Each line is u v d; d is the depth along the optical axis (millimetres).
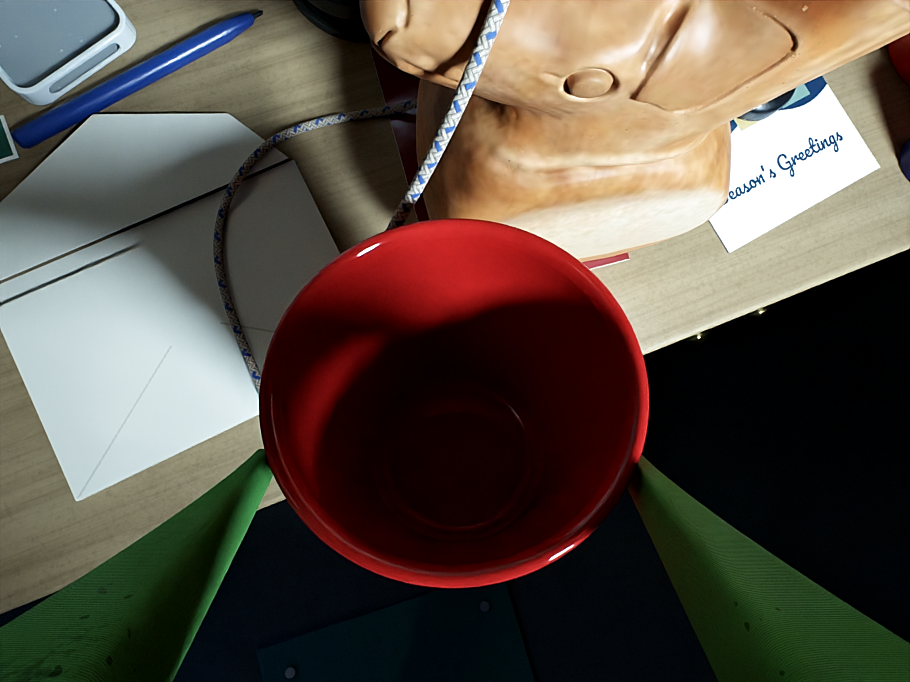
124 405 275
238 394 279
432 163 163
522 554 125
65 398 273
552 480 189
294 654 985
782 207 316
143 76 290
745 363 1120
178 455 278
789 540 1085
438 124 219
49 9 298
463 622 1011
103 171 286
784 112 323
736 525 1081
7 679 72
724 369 1115
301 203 293
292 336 148
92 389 275
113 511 273
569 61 149
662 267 308
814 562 1083
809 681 75
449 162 216
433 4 143
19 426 274
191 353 280
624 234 246
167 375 278
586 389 169
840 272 316
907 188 324
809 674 75
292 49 307
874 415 1127
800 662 77
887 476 1114
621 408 144
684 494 123
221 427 277
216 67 303
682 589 110
